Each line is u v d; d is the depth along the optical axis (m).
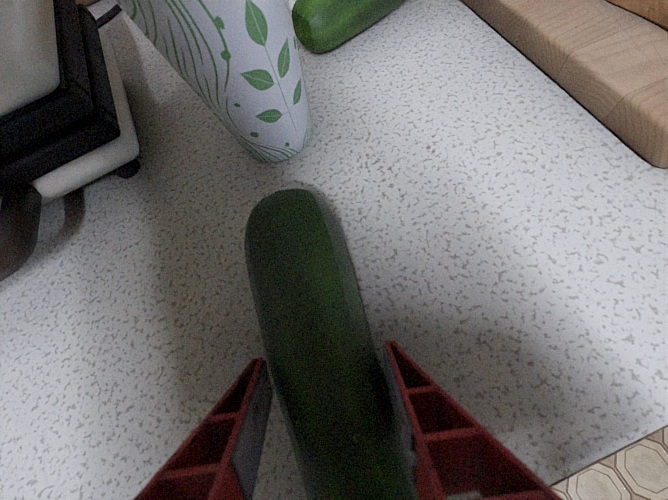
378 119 0.199
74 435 0.147
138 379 0.153
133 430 0.143
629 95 0.150
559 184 0.158
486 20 0.218
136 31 0.303
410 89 0.205
